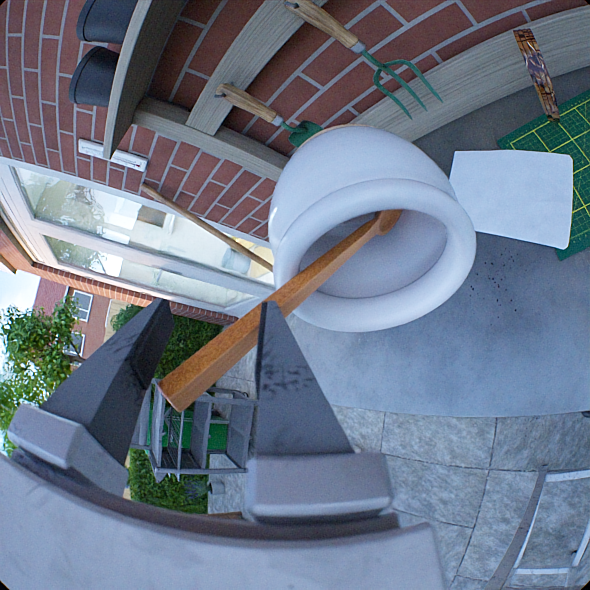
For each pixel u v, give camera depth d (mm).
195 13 268
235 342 91
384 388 406
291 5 203
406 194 83
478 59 247
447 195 87
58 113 416
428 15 236
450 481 884
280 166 612
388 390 399
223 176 741
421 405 345
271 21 262
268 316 87
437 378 338
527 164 263
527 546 430
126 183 760
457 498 818
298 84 437
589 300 181
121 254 1526
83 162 629
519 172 275
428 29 264
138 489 2327
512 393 243
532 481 585
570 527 321
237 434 2199
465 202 354
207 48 348
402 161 94
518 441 714
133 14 157
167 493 2582
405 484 1054
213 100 420
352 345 487
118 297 2540
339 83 424
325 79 419
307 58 375
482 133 335
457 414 296
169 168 702
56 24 174
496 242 305
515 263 277
